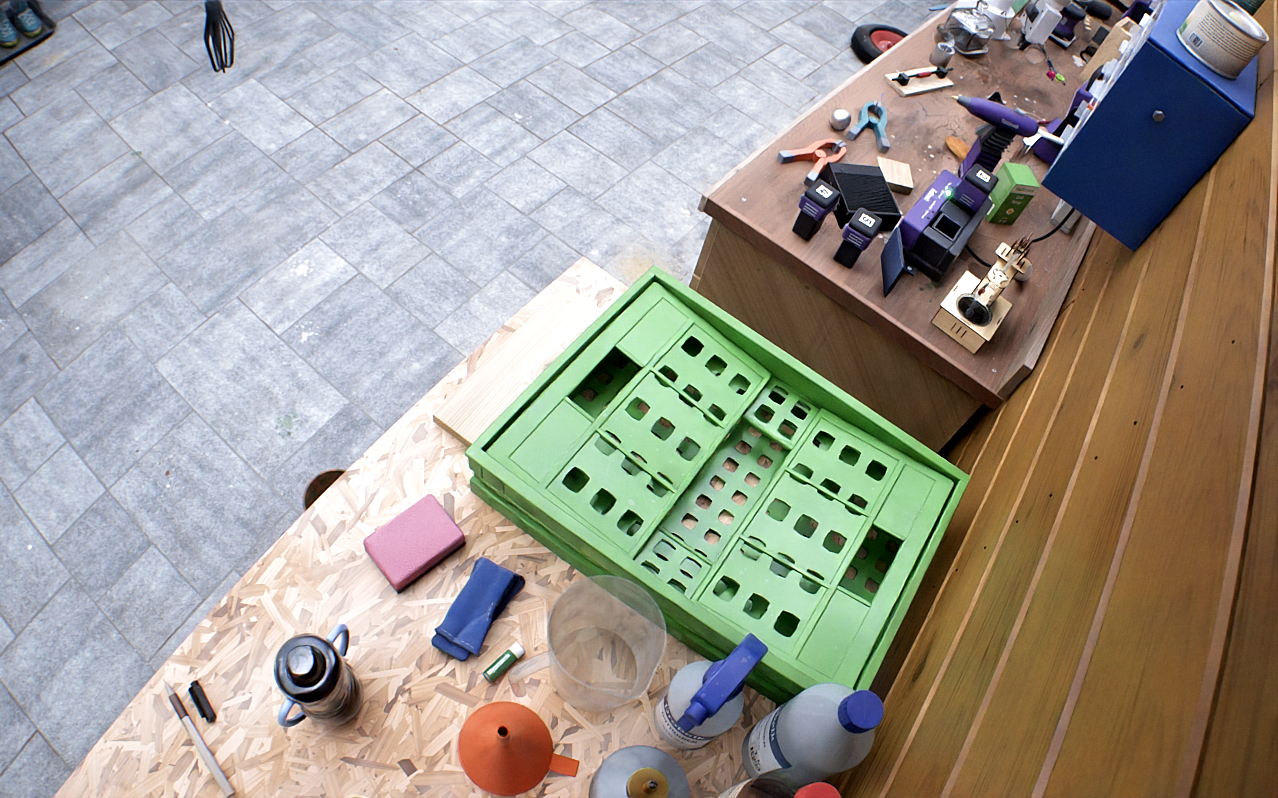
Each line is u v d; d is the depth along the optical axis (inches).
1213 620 14.67
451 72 98.10
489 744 26.57
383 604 29.16
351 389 70.61
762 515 35.56
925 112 67.55
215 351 66.08
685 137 107.57
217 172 75.80
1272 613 12.97
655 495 34.04
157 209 70.18
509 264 85.54
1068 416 35.16
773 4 136.30
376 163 85.53
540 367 37.06
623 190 97.92
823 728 25.72
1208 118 36.05
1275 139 30.09
